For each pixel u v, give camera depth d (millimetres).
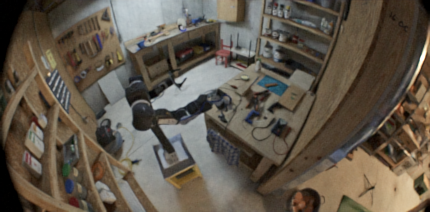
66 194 328
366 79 231
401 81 172
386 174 1074
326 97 619
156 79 2413
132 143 1699
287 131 948
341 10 972
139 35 2128
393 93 215
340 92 365
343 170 1376
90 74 1662
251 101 1134
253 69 1509
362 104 269
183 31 2278
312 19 1563
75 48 1198
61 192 292
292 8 1667
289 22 1588
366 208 839
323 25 1404
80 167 489
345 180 1268
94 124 1723
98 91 1955
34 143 155
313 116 775
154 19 2169
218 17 2453
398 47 111
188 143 1764
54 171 209
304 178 729
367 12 201
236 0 1966
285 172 746
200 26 2478
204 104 723
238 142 1041
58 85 668
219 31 2991
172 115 677
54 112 387
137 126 534
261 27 1942
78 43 1207
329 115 386
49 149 235
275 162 807
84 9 982
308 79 1657
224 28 2844
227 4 2128
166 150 1030
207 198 1296
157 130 842
